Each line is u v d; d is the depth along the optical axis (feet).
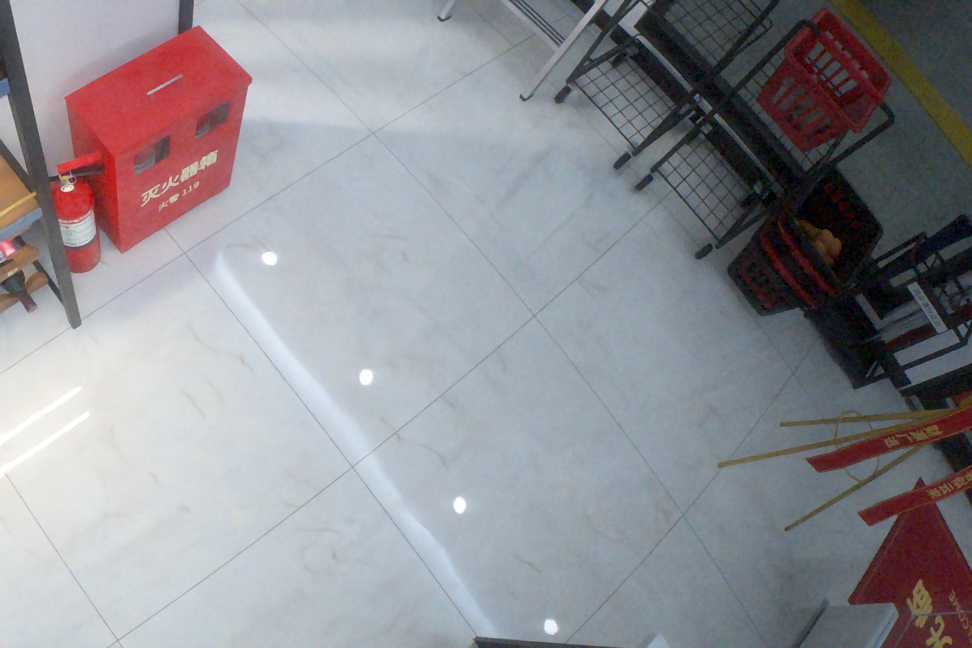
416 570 6.160
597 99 7.678
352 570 6.184
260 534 6.308
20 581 6.239
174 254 7.130
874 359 6.416
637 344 6.729
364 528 6.291
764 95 5.365
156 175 6.104
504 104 7.642
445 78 7.754
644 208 7.214
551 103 7.651
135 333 6.895
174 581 6.208
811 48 5.407
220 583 6.191
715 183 7.319
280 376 6.733
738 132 7.053
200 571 6.228
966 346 5.309
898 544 5.876
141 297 7.003
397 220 7.196
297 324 6.881
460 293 6.940
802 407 6.446
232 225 7.212
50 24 5.110
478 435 6.506
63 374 6.793
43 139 6.318
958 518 5.905
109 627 6.104
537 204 7.236
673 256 7.028
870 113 4.660
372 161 7.414
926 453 6.184
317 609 6.095
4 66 3.395
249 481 6.451
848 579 5.834
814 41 5.336
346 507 6.353
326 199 7.282
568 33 8.001
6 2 3.015
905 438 4.035
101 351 6.850
